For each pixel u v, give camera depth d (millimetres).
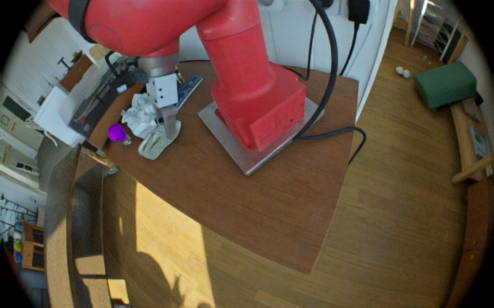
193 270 801
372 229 680
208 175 310
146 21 74
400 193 700
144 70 248
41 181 1928
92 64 1329
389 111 905
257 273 735
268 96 236
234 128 275
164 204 1012
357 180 802
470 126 519
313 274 671
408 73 921
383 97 958
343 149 270
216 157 322
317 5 96
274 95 234
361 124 922
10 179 776
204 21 151
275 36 350
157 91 263
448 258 431
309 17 268
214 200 288
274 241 238
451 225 500
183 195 305
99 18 58
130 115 437
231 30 151
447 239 482
